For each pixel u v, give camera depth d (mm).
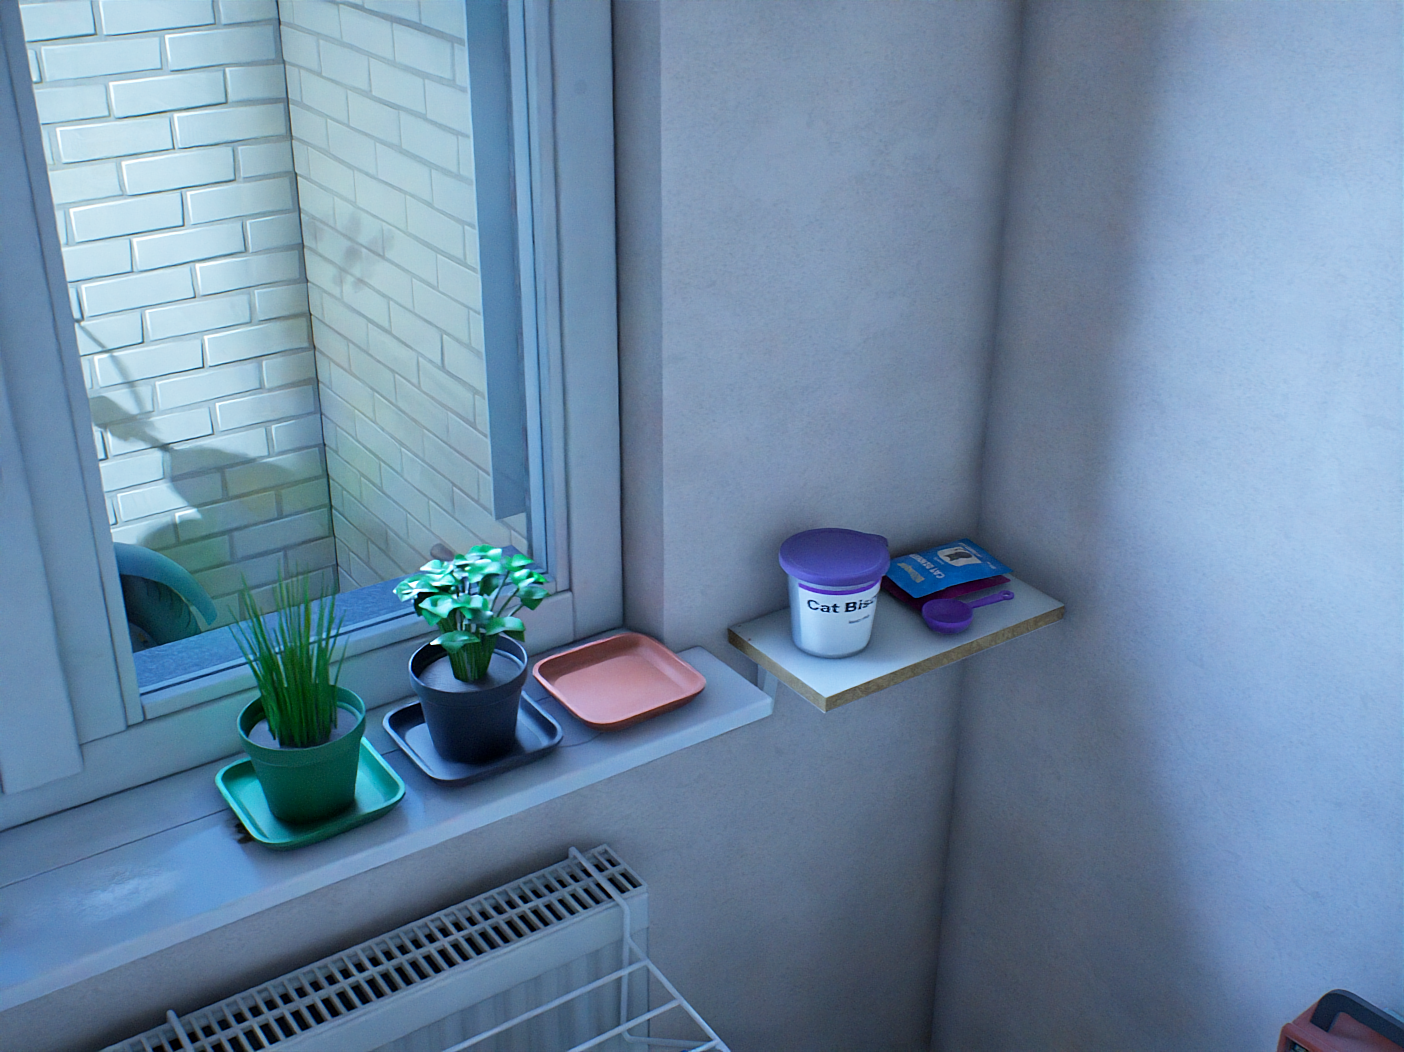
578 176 1434
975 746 1918
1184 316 1500
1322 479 1418
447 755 1436
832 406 1619
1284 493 1456
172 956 1409
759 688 1699
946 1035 2121
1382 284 1323
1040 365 1671
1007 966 1974
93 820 1365
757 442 1579
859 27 1463
